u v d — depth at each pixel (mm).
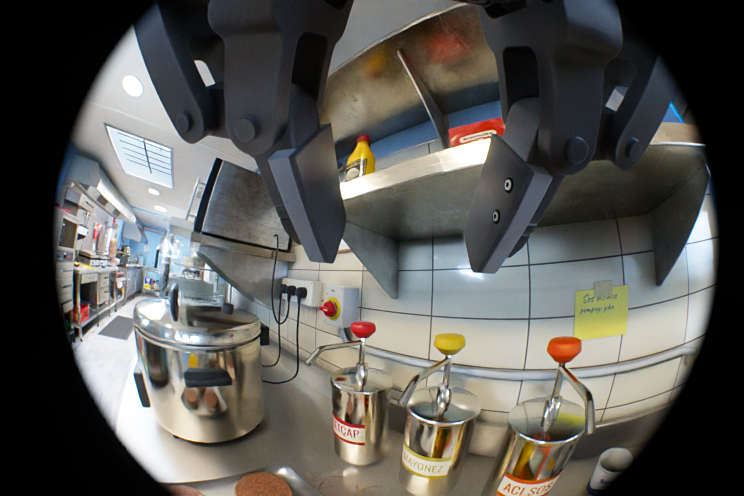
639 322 144
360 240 377
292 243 802
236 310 409
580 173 137
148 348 148
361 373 314
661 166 65
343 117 520
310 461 217
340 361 519
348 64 344
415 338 411
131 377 157
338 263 603
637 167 90
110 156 644
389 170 224
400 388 397
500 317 322
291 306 720
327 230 55
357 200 258
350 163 400
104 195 769
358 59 331
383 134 596
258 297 664
